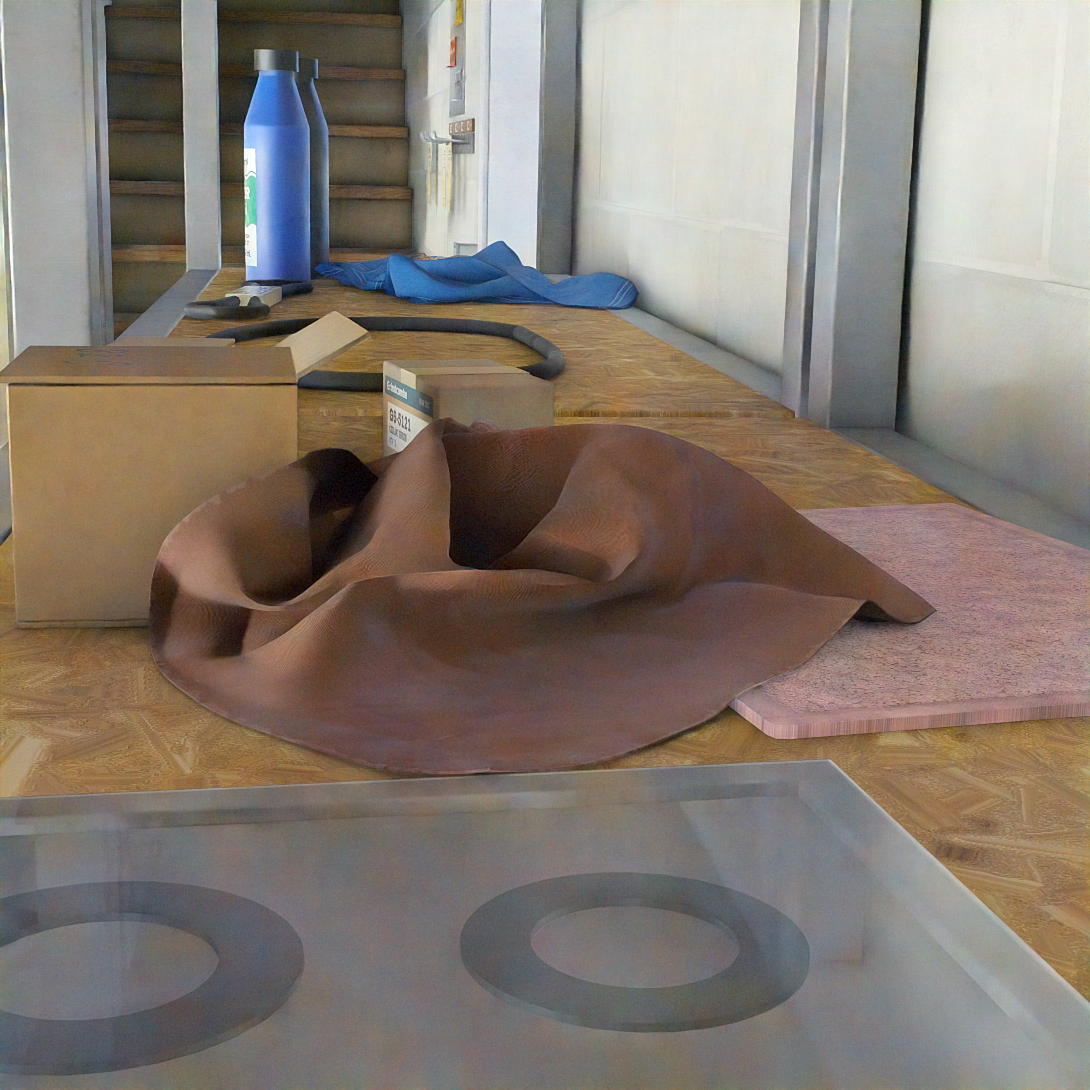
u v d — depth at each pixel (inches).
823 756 16.31
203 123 79.92
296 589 20.00
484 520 21.22
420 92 203.26
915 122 36.24
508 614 19.45
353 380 40.48
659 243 63.17
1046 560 24.04
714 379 44.42
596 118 77.30
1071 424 28.91
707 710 17.35
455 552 21.65
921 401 36.05
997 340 32.01
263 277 70.10
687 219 58.80
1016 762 16.27
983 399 32.70
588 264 79.72
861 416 36.82
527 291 65.89
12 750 15.98
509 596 19.05
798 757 16.27
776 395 41.63
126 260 205.23
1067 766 16.19
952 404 34.30
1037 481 30.30
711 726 17.11
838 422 36.78
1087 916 12.95
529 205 124.95
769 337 48.00
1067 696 17.85
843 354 36.49
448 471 20.37
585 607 20.03
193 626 19.82
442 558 19.28
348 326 26.70
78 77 33.44
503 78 122.87
